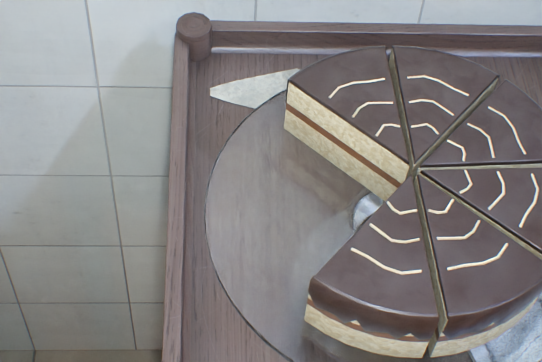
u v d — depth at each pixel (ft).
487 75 2.033
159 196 3.532
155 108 3.111
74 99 3.062
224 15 2.771
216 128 2.481
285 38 2.628
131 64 2.933
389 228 1.790
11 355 4.562
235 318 2.160
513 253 1.771
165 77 2.987
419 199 1.860
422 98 1.985
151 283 4.074
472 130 1.941
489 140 1.925
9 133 3.197
